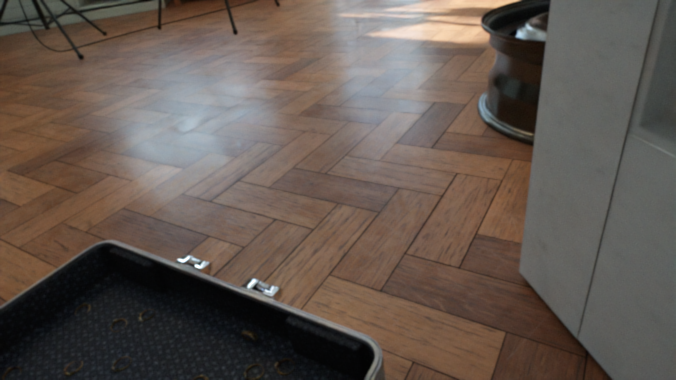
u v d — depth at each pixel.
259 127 1.044
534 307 0.488
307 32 1.908
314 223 0.679
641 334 0.348
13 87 1.730
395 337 0.477
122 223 0.751
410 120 0.966
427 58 1.349
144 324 0.535
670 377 0.328
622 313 0.364
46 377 0.485
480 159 0.782
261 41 1.870
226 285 0.492
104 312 0.562
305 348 0.452
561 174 0.402
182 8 3.196
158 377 0.466
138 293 0.585
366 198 0.721
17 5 3.121
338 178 0.789
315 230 0.663
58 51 2.243
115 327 0.537
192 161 0.929
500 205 0.658
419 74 1.228
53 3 3.163
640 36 0.286
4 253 0.718
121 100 1.384
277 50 1.692
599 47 0.323
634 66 0.296
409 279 0.550
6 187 0.936
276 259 0.616
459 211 0.658
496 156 0.784
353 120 1.007
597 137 0.346
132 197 0.826
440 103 1.028
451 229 0.624
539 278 0.483
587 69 0.340
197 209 0.759
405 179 0.756
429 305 0.510
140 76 1.618
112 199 0.829
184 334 0.513
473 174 0.742
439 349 0.457
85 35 2.672
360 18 2.023
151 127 1.138
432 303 0.512
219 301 0.519
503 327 0.471
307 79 1.322
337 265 0.589
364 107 1.068
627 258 0.344
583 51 0.340
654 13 0.273
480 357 0.443
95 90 1.529
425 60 1.334
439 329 0.479
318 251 0.620
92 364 0.492
